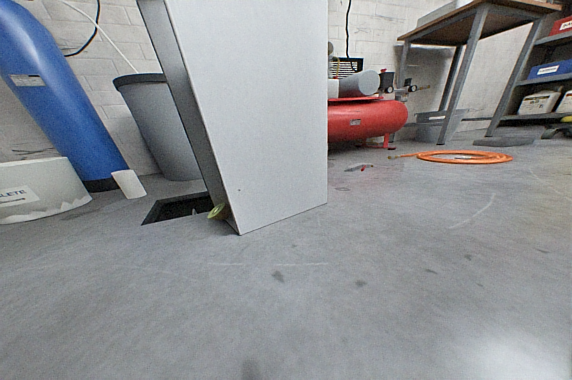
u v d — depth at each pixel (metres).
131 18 0.781
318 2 0.281
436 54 1.379
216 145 0.278
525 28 1.573
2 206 0.492
